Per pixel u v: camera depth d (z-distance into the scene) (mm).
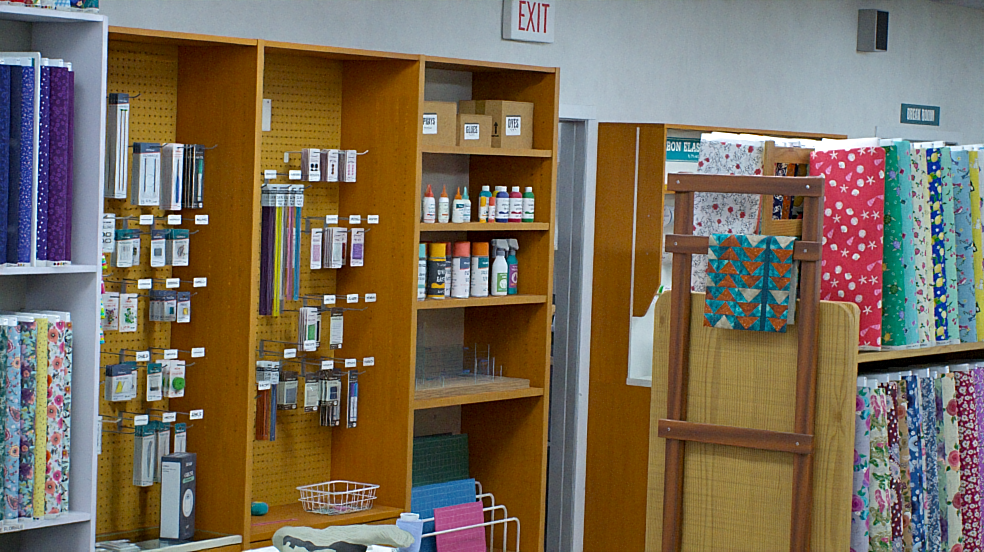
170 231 7307
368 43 8768
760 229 6308
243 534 7457
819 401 6031
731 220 6280
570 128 10055
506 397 8635
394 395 8173
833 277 6233
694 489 6260
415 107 8090
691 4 10701
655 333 6322
